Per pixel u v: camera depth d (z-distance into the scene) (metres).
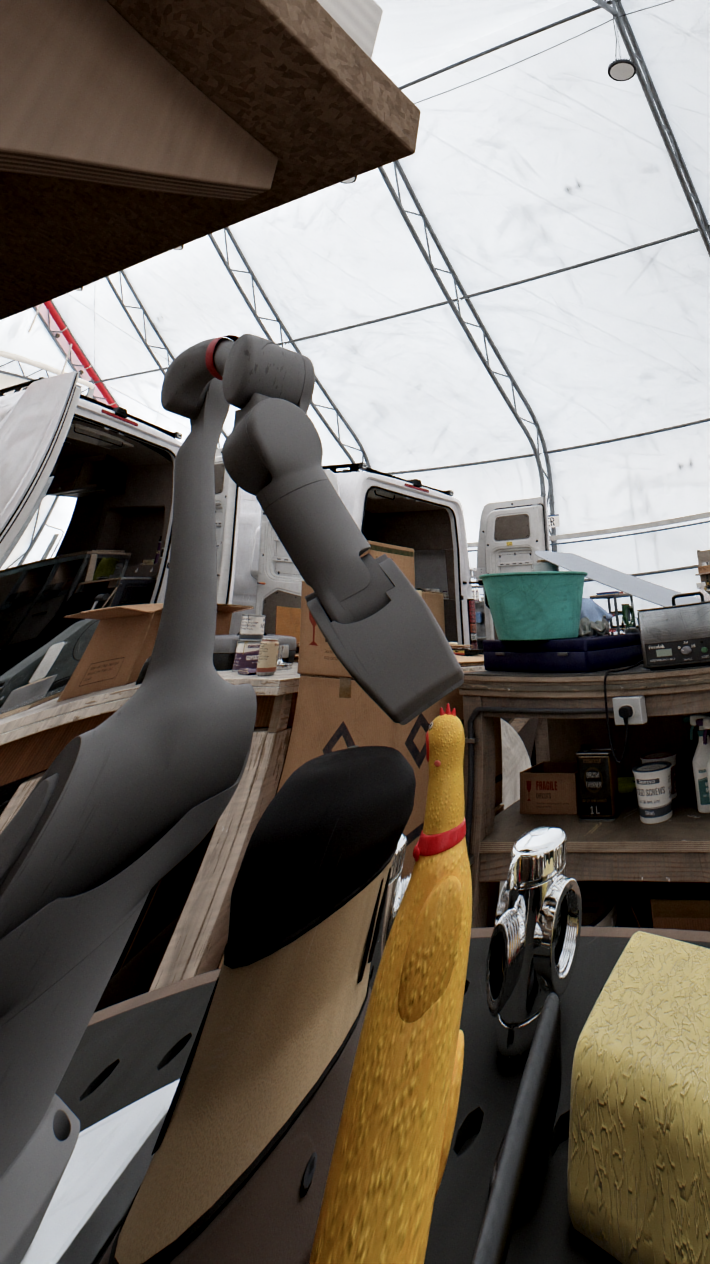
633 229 9.042
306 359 0.542
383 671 0.349
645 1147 0.245
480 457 10.441
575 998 0.314
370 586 0.405
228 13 0.151
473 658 2.680
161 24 0.149
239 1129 0.235
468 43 8.502
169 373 0.603
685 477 9.254
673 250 9.069
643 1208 0.242
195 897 1.377
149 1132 0.328
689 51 8.230
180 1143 0.238
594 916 1.309
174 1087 0.338
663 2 8.085
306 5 0.168
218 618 2.167
